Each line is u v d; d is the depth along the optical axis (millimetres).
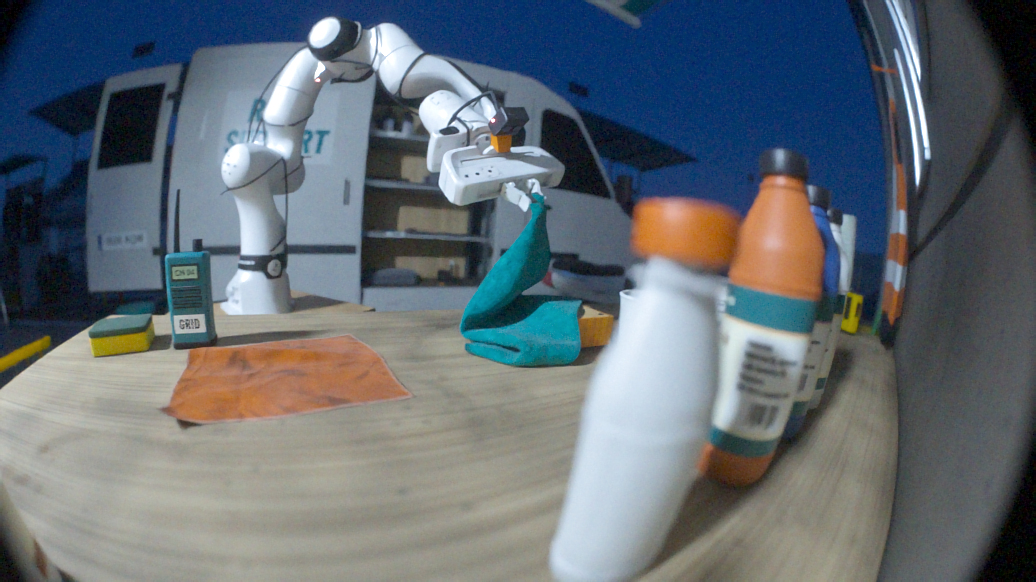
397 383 311
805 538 110
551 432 253
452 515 161
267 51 1548
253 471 158
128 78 1053
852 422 219
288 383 275
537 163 496
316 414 238
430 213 2806
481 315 457
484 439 238
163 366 241
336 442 209
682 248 90
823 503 132
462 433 243
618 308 744
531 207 446
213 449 162
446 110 510
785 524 128
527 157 506
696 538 137
